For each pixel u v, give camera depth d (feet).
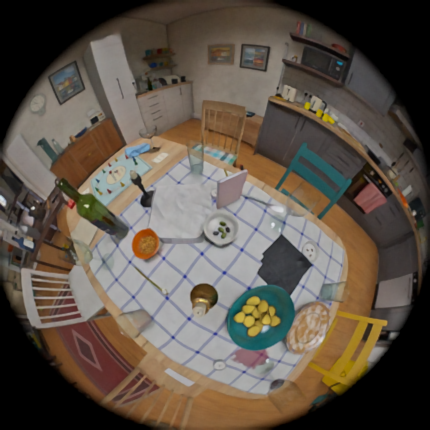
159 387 1.293
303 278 1.106
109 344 1.887
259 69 3.139
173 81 4.658
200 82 5.177
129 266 1.164
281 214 1.477
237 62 3.283
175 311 0.983
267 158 5.644
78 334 1.658
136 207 1.508
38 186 2.404
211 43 2.618
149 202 1.502
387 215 2.124
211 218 1.348
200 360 0.724
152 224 1.392
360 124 2.053
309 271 1.136
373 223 2.986
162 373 1.009
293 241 1.314
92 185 1.739
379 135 1.526
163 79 4.720
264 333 0.807
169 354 0.738
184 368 0.659
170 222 1.407
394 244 1.974
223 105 2.514
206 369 0.663
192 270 1.183
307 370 1.351
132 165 1.906
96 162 4.569
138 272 1.143
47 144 1.919
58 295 2.201
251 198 1.578
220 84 4.834
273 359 0.680
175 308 0.998
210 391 1.371
